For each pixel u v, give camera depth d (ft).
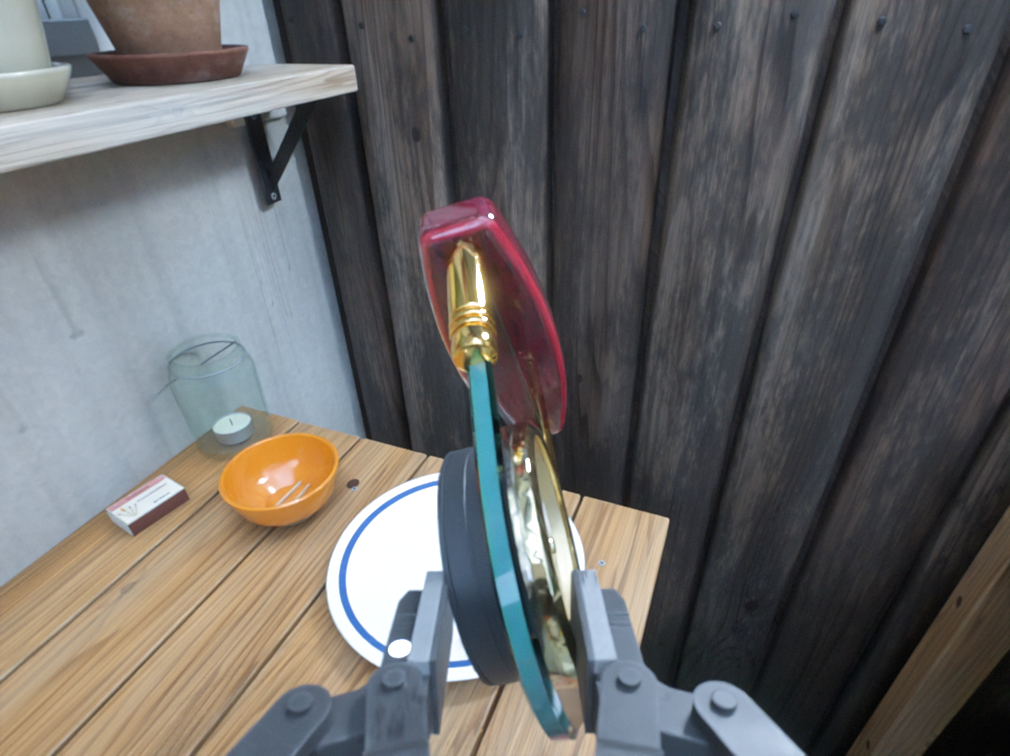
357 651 1.273
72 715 1.234
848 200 1.556
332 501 1.745
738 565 2.413
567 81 1.676
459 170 1.961
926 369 1.713
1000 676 2.210
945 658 1.960
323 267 2.458
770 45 1.441
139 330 1.741
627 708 0.383
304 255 2.337
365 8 1.772
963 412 1.739
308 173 2.268
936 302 1.615
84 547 1.619
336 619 1.338
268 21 1.955
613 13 1.532
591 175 1.782
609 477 2.434
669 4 1.494
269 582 1.506
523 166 1.852
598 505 1.704
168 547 1.612
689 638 2.817
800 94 1.483
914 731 2.203
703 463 2.208
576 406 2.288
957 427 1.770
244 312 2.105
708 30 1.479
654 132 1.667
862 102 1.434
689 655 2.876
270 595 1.473
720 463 2.202
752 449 2.095
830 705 2.755
